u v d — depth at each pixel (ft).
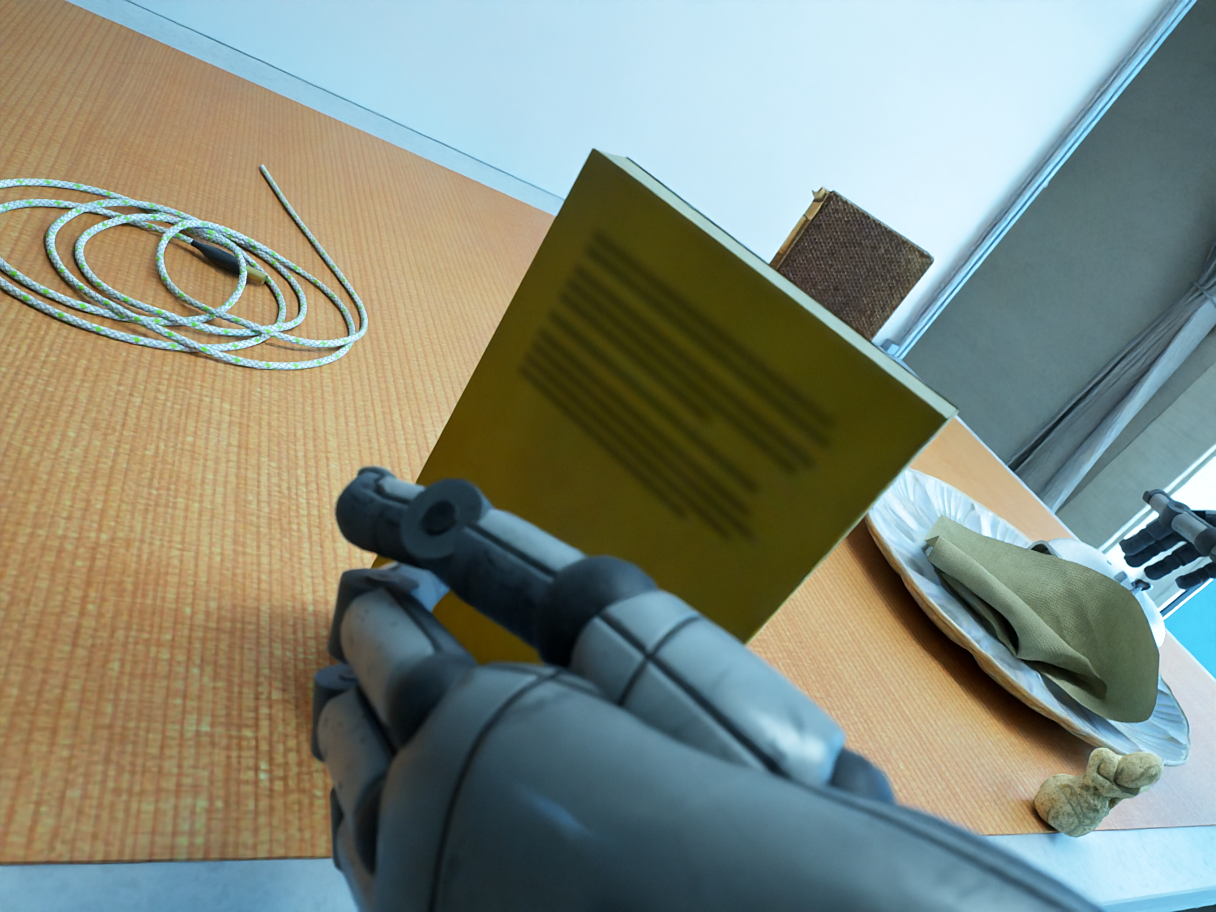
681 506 0.759
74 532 0.957
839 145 3.506
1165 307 4.935
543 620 0.425
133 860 0.732
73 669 0.833
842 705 1.515
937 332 6.276
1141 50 3.554
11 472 0.975
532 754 0.346
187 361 1.304
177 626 0.934
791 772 0.330
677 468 0.754
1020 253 5.824
